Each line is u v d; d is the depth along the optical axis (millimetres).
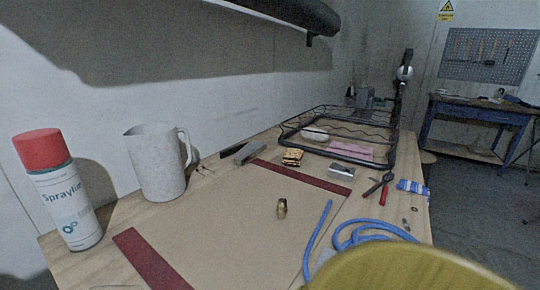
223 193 553
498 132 2597
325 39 1524
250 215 476
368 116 1841
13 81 307
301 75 1305
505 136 2603
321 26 899
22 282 365
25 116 330
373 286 88
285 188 583
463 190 2082
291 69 1174
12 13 286
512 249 1343
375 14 2973
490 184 2196
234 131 875
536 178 2333
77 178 336
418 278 81
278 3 580
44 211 381
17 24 294
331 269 68
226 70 751
